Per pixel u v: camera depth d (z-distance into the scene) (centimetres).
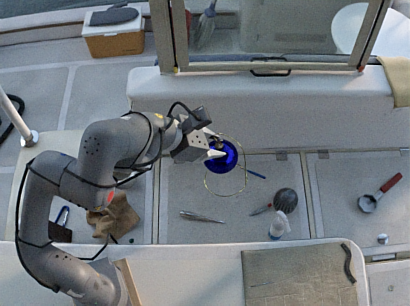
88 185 68.7
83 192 69.0
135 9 220.4
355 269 102.8
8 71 232.1
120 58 233.7
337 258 104.1
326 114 130.9
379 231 135.3
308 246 106.0
